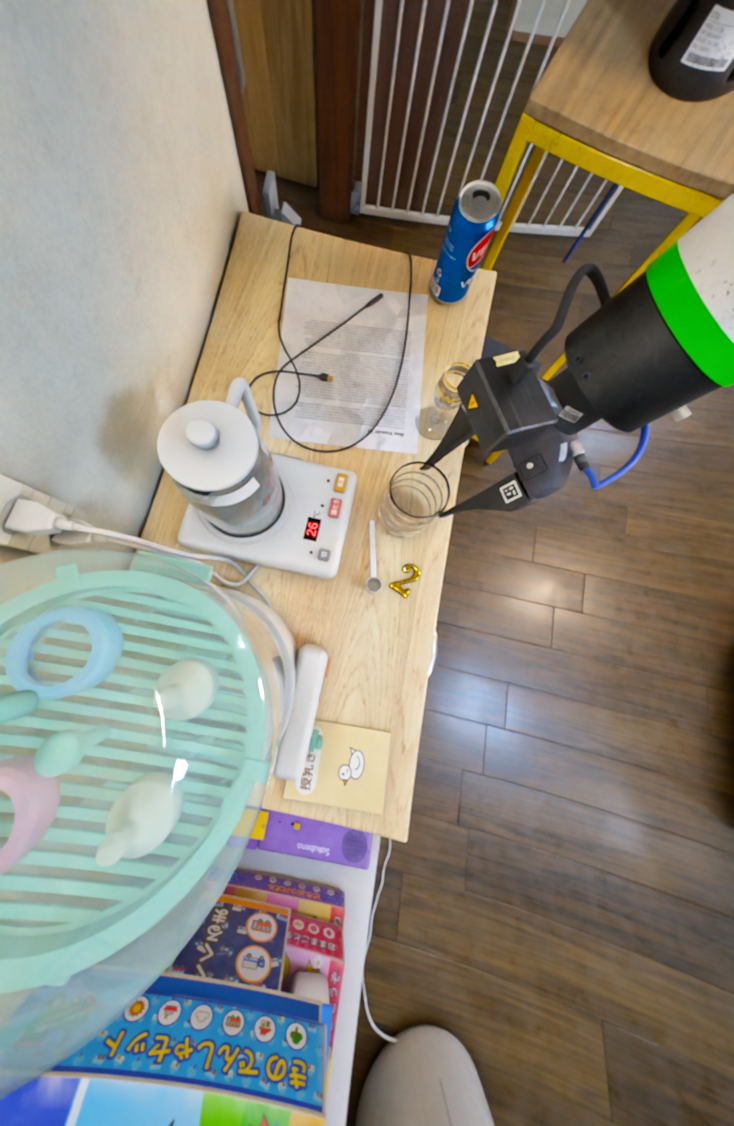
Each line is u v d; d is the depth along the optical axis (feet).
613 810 4.136
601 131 2.170
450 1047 3.562
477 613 4.493
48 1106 1.145
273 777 1.550
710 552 4.783
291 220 2.405
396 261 2.117
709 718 4.380
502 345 4.324
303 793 1.528
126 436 1.522
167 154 1.523
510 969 3.830
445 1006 3.754
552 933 3.901
